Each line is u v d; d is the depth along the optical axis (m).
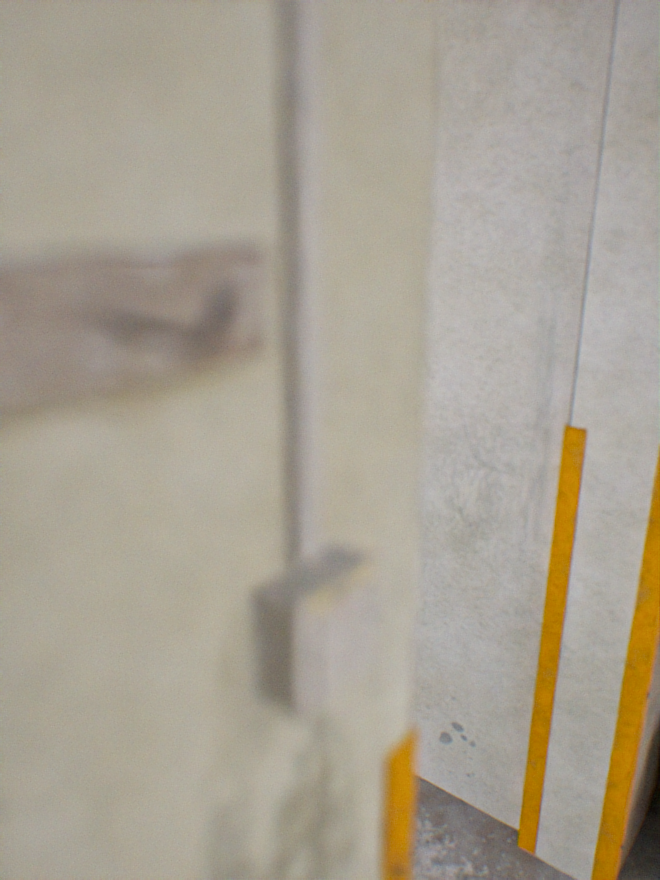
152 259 0.313
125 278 0.304
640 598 1.568
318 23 0.377
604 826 1.769
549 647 1.740
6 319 0.266
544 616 1.728
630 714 1.651
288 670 0.450
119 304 0.304
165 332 0.285
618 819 1.740
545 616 1.726
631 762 1.681
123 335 0.309
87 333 0.295
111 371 0.307
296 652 0.437
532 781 1.871
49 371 0.284
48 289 0.277
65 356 0.289
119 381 0.312
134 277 0.307
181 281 0.327
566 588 1.673
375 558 0.485
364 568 0.474
